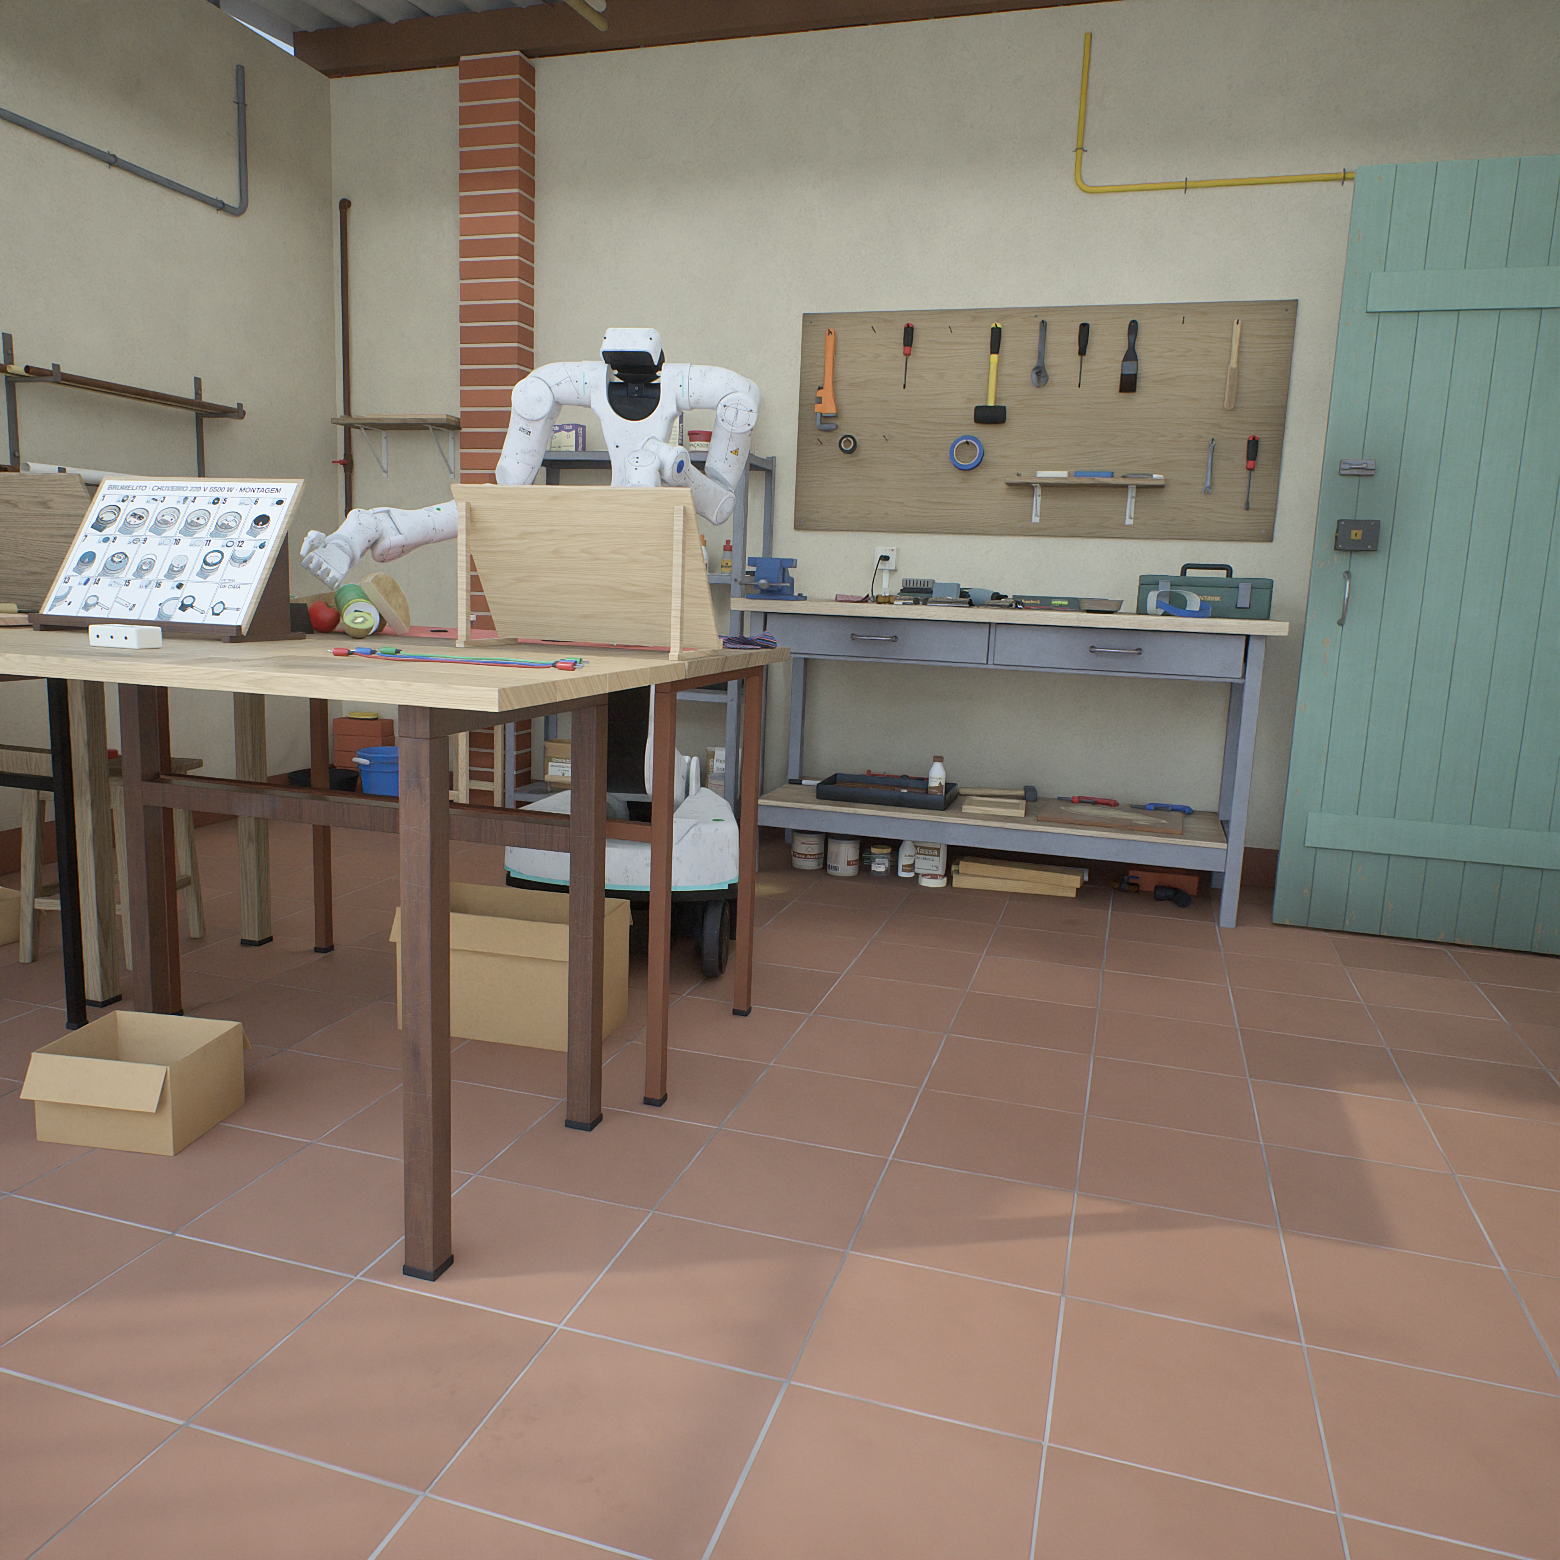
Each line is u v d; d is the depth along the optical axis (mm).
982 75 3873
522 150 4276
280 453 4480
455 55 4316
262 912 2963
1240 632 3288
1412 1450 1351
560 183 4349
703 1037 2485
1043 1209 1846
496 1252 1672
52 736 2299
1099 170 3811
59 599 2116
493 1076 2253
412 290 4587
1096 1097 2265
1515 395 3125
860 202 4045
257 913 2947
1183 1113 2210
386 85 4495
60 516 2407
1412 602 3267
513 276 4327
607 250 4333
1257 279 3723
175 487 2162
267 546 2048
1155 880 3856
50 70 3444
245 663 1597
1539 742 3225
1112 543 3964
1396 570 3267
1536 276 3060
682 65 4156
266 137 4273
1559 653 3181
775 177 4117
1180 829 3542
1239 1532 1222
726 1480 1266
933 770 3928
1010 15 3823
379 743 4796
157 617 2042
